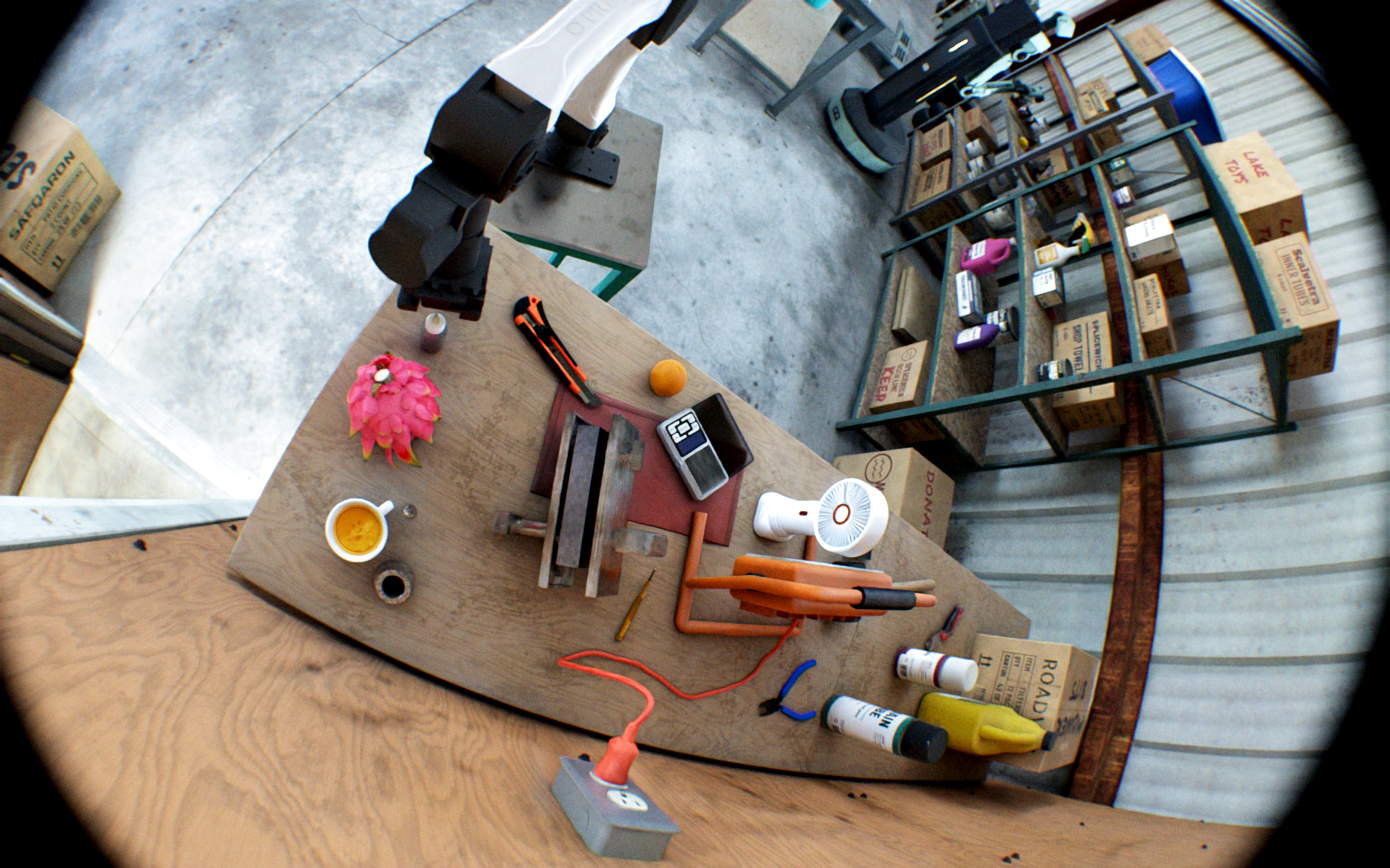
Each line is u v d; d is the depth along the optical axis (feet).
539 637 1.783
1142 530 4.275
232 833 0.355
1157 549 4.151
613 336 2.155
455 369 1.785
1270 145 3.744
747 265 6.759
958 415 6.160
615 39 1.111
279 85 3.720
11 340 1.499
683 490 2.210
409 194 0.989
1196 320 4.796
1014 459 6.805
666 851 1.005
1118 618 3.784
